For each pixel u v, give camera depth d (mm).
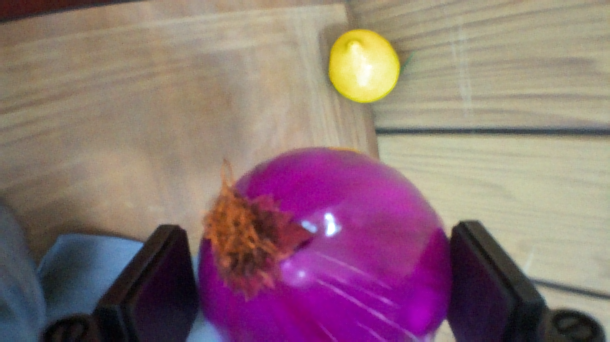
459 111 325
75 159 216
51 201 208
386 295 83
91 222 225
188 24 256
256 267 85
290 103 320
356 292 82
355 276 82
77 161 217
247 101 293
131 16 230
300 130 330
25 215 198
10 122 190
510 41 271
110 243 224
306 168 99
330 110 351
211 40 269
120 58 229
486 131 312
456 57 310
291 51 317
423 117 354
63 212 213
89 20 213
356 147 378
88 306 220
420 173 378
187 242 107
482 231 95
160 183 253
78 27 210
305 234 83
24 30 190
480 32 286
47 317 203
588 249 272
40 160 203
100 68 221
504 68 282
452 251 103
